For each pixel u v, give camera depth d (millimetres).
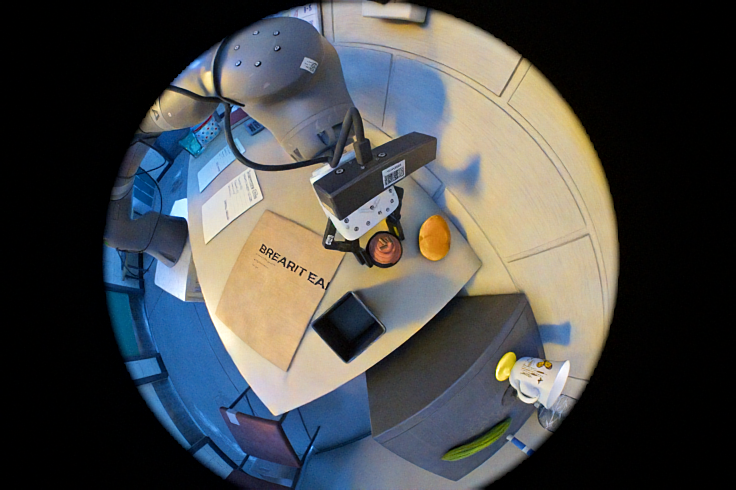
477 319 296
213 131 390
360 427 798
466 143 185
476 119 140
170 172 1354
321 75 87
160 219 294
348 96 124
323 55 66
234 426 376
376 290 299
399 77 169
